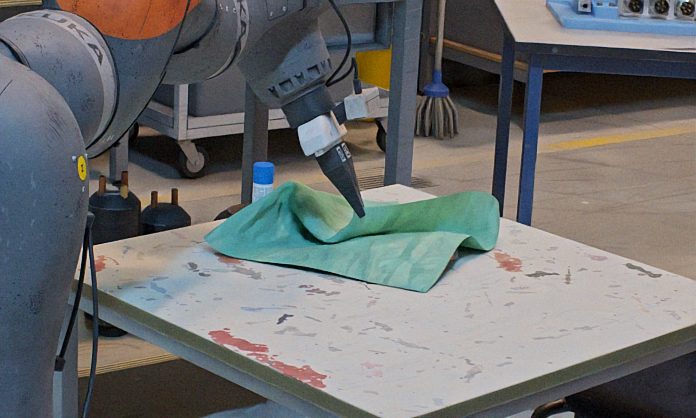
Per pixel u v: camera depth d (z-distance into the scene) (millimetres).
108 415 3562
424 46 6423
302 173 5388
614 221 5075
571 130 6107
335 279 2139
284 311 2022
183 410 3610
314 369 1857
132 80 1776
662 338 2016
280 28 2134
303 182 5289
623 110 6451
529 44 3569
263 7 2027
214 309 2015
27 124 1359
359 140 5811
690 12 3776
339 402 1788
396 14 3446
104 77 1610
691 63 3624
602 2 3755
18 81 1381
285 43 2140
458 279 2163
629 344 1976
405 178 3523
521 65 6023
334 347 1921
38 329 1412
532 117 3647
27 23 1578
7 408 1417
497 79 6749
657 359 2047
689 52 3577
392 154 3509
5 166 1348
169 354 3304
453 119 5955
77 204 1402
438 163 5582
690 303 2121
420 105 5919
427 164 5564
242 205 3653
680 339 2042
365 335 1961
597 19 3742
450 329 1994
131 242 2234
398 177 3512
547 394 1918
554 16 3866
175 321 1971
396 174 3509
